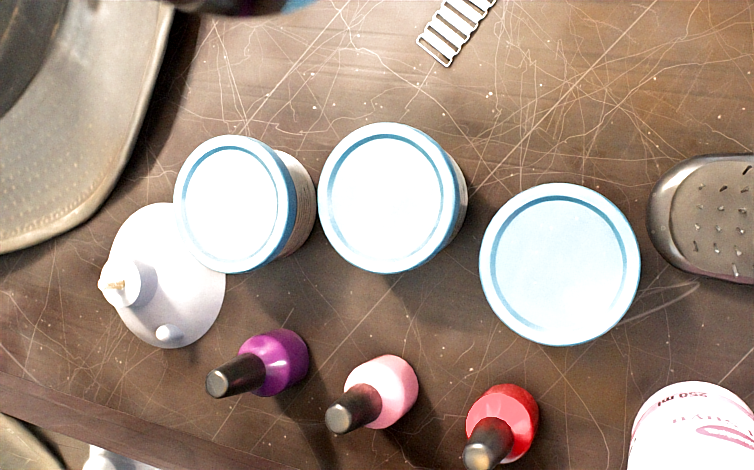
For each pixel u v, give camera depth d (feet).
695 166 0.991
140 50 1.318
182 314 1.314
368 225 1.085
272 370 1.188
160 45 1.282
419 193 1.054
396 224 1.069
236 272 1.165
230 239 1.174
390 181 1.069
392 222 1.071
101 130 1.377
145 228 1.327
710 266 0.982
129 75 1.334
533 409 1.095
